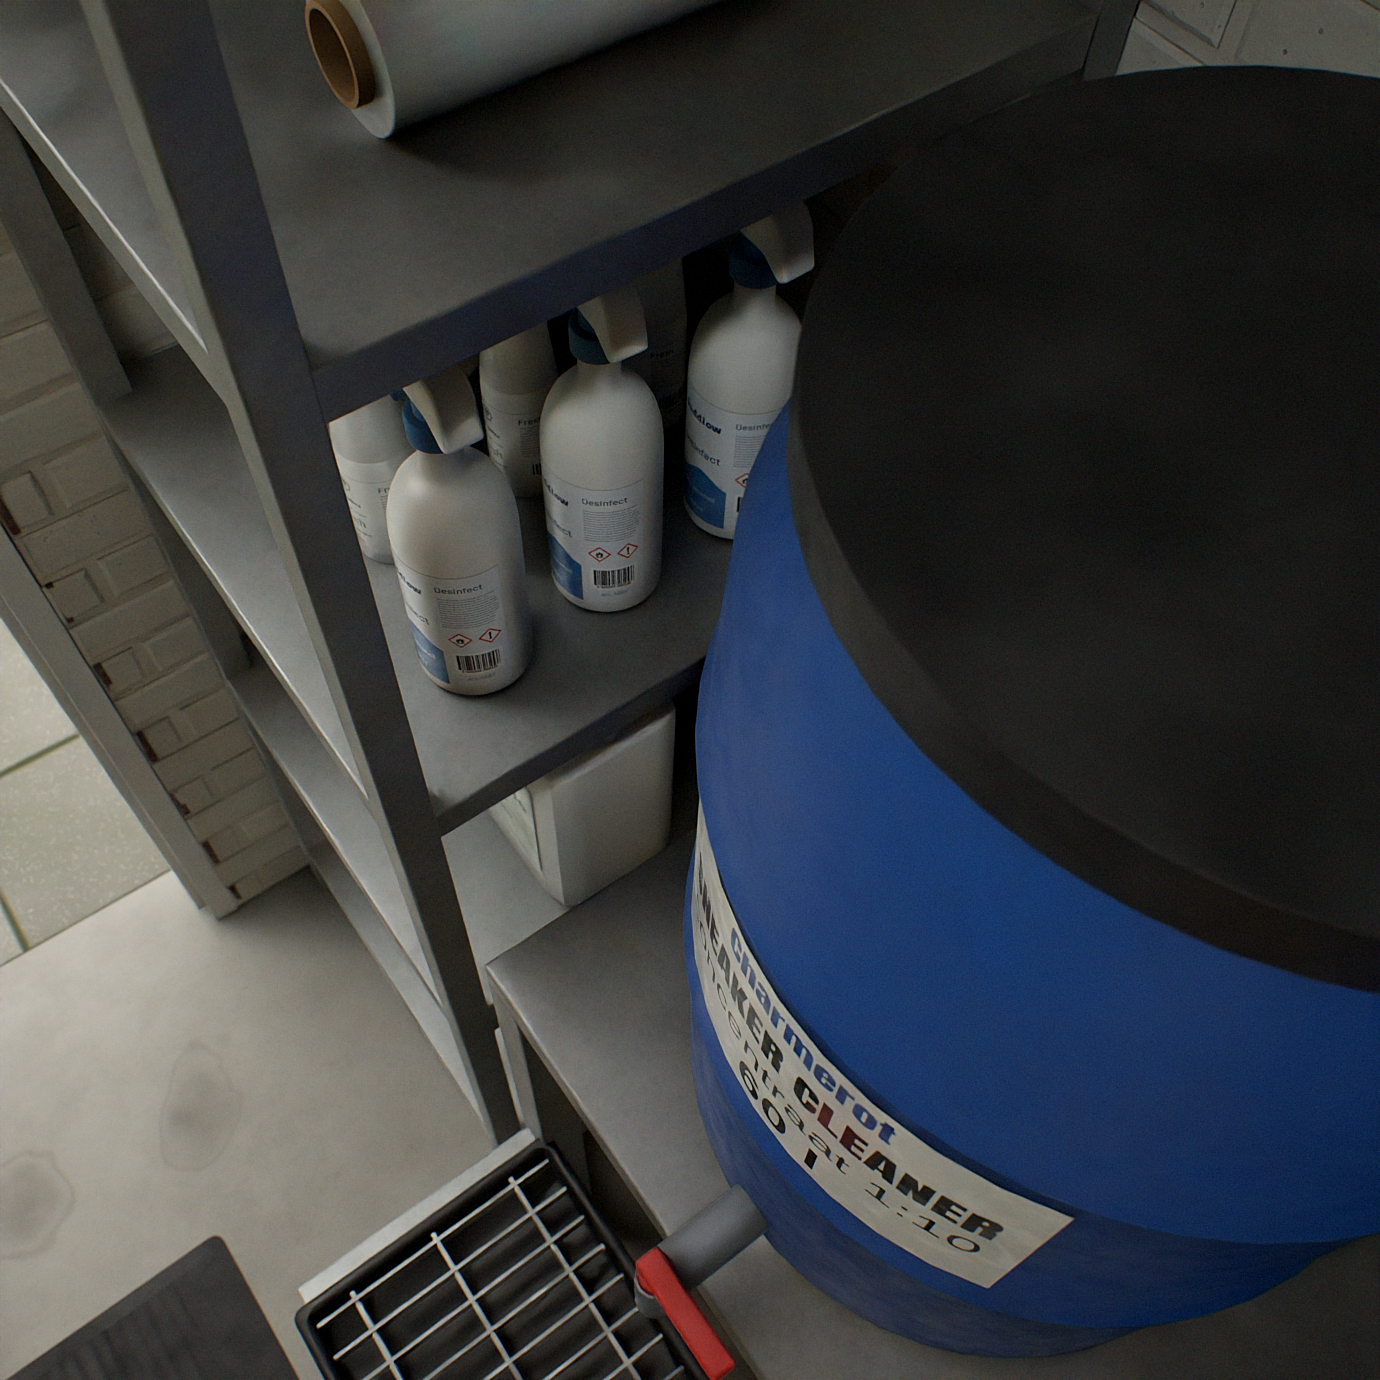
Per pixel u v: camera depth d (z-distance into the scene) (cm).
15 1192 156.8
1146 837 33.4
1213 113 49.2
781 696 44.6
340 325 55.3
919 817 40.2
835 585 39.0
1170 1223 47.5
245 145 45.1
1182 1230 47.5
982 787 36.4
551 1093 113.6
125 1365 147.1
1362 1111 38.5
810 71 65.4
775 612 45.1
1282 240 45.6
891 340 42.5
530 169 60.9
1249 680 36.0
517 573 83.3
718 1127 80.5
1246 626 37.0
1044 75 69.5
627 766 107.7
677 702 135.8
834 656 42.0
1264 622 37.1
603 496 84.0
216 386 56.2
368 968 172.2
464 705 90.3
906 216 45.7
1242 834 33.6
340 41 60.6
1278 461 40.2
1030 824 35.9
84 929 174.0
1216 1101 39.2
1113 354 42.5
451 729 89.3
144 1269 152.8
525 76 61.8
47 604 120.0
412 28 56.7
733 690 49.1
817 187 64.7
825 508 38.8
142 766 143.8
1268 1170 42.6
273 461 55.8
